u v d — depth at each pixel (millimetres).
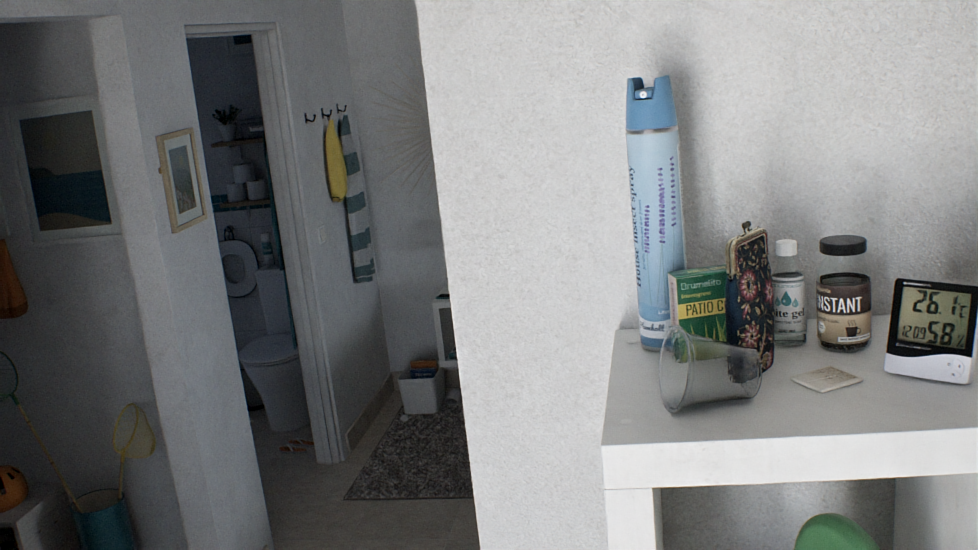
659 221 1220
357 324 5074
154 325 3185
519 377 1442
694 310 1204
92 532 3390
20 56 3221
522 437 1467
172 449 3300
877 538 1425
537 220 1376
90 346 3473
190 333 3278
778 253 1214
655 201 1214
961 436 949
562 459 1466
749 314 1112
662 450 1000
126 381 3487
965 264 1302
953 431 949
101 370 3492
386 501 4269
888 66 1251
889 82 1256
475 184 1376
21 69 3233
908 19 1231
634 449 1005
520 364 1436
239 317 5659
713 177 1324
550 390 1440
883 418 993
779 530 1445
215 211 5509
